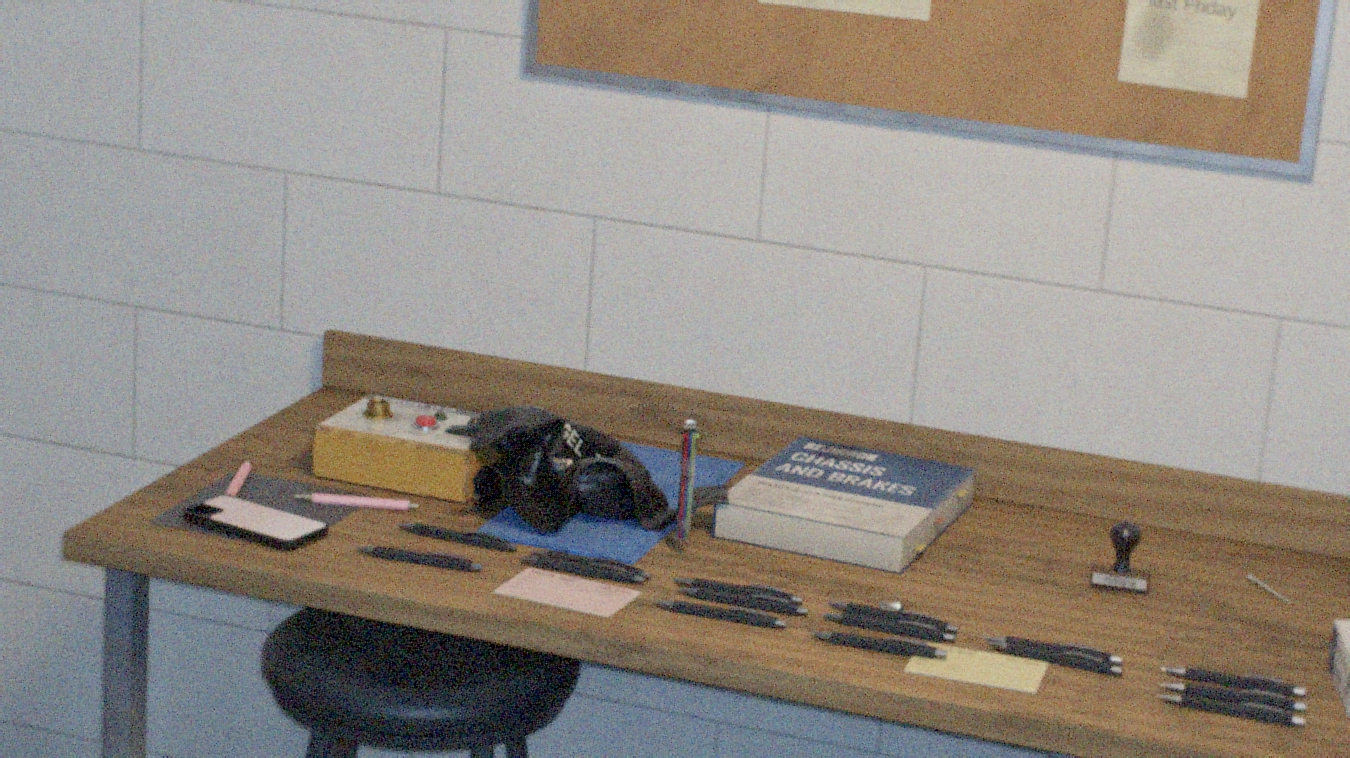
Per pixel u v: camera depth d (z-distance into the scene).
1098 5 3.144
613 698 3.566
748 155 3.336
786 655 2.796
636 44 3.326
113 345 3.672
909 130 3.267
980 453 3.302
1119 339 3.248
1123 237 3.218
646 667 2.807
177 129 3.567
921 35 3.215
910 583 3.019
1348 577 3.139
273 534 2.985
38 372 3.718
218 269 3.597
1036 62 3.181
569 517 3.107
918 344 3.326
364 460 3.182
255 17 3.495
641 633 2.824
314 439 3.198
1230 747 2.654
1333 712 2.756
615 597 2.909
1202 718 2.717
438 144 3.458
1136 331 3.239
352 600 2.894
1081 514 3.283
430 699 2.982
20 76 3.620
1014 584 3.040
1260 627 2.968
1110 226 3.219
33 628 3.818
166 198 3.596
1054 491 3.285
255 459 3.259
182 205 3.591
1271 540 3.217
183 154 3.573
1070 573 3.086
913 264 3.304
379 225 3.510
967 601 2.979
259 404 3.625
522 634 2.842
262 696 3.729
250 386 3.623
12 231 3.679
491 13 3.395
